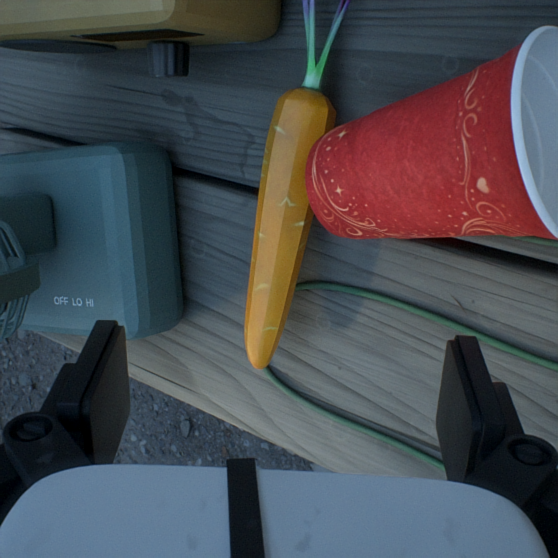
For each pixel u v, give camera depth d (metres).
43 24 0.370
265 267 0.378
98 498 0.142
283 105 0.364
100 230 0.419
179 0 0.326
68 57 0.487
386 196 0.308
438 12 0.345
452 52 0.344
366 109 0.373
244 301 0.433
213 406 0.459
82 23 0.356
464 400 0.185
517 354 0.344
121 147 0.415
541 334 0.340
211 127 0.429
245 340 0.395
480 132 0.270
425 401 0.377
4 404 1.975
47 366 1.848
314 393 0.415
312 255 0.403
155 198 0.428
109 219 0.415
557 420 0.341
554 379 0.339
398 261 0.375
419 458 0.384
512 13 0.327
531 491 0.157
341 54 0.376
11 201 0.416
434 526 0.137
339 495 0.144
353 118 0.377
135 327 0.424
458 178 0.281
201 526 0.134
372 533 0.134
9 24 0.382
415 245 0.368
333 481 0.148
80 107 0.487
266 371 0.427
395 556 0.129
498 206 0.277
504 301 0.347
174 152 0.447
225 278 0.439
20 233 0.420
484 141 0.269
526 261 0.351
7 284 0.332
